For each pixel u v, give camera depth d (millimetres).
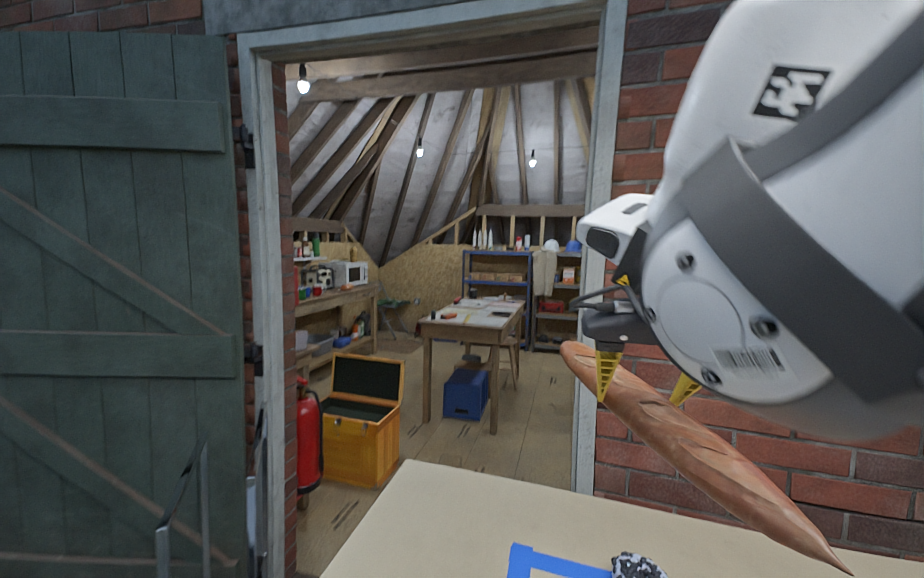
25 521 1408
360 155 4379
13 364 1318
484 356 4811
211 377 1306
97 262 1271
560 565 627
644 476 1067
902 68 93
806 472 966
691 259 138
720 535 707
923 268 96
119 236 1284
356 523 2001
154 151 1250
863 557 670
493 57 2325
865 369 106
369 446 2238
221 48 1208
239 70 1298
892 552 934
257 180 1327
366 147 4320
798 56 174
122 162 1257
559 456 2638
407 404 3380
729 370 137
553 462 2566
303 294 3490
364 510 2092
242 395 1336
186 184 1258
